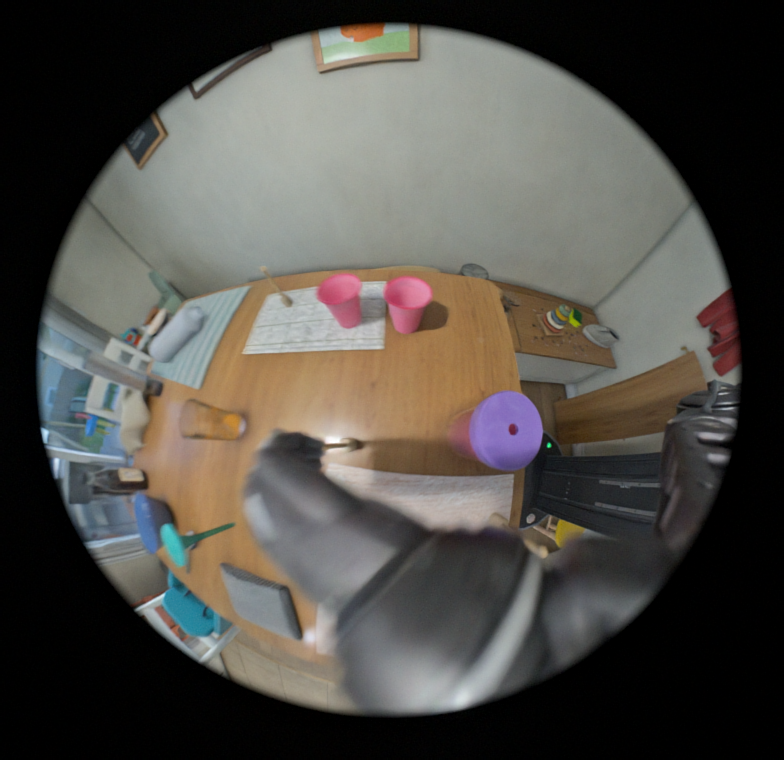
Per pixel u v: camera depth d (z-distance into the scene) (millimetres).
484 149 263
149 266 551
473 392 254
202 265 715
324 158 339
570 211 330
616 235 289
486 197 421
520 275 705
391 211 546
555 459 536
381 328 303
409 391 261
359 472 218
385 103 171
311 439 110
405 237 655
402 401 256
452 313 314
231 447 233
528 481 580
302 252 744
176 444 229
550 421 892
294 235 646
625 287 435
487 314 312
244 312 359
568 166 192
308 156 323
